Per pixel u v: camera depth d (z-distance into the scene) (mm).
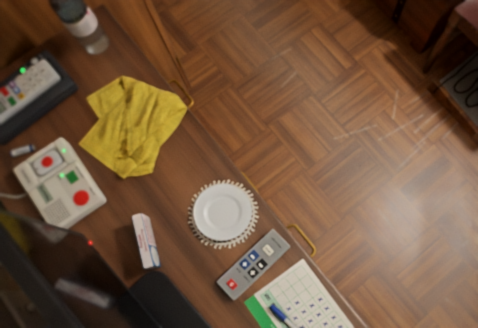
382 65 1892
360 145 1804
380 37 1923
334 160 1785
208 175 952
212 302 891
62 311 536
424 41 1810
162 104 961
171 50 1448
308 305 894
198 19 1917
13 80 954
